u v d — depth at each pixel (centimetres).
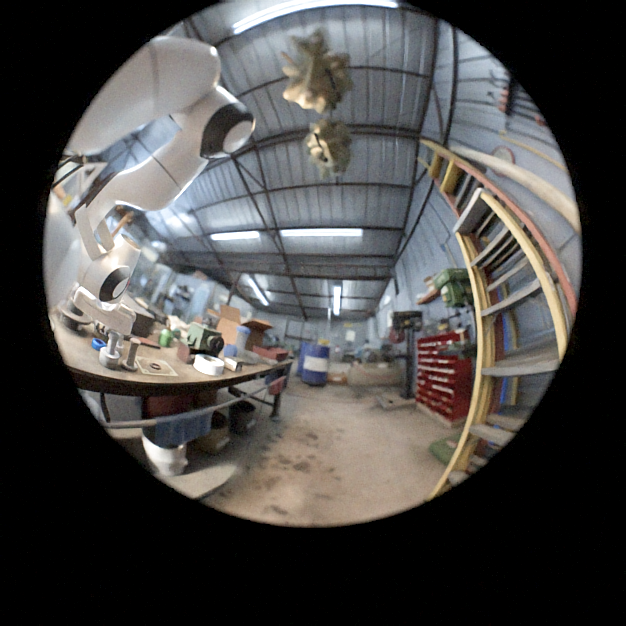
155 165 11.2
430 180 178.4
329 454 41.9
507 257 34.8
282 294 666.1
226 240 486.1
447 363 87.4
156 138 151.2
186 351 40.7
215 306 515.0
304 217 369.3
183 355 39.3
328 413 115.7
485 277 47.1
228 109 11.1
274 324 788.5
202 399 68.3
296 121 200.8
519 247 25.1
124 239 13.3
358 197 304.9
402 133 183.2
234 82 107.4
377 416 98.2
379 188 280.5
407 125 163.8
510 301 19.6
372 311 552.2
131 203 10.7
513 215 29.4
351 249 411.3
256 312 842.5
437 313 155.6
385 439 51.4
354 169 264.5
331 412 118.6
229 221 421.5
